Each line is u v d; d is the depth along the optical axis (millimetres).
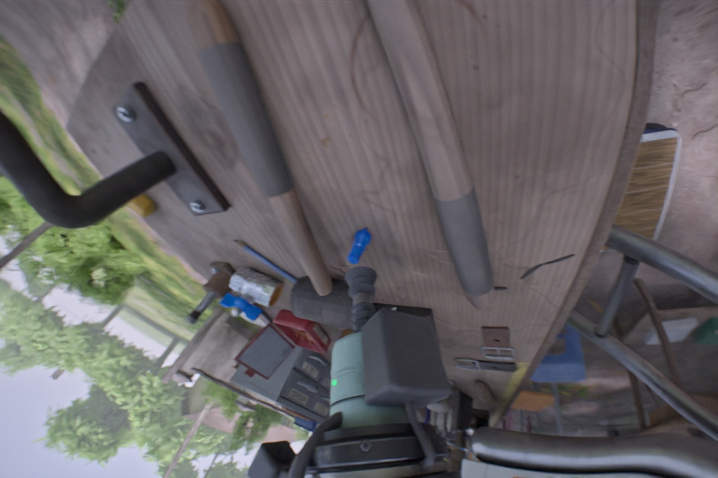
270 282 315
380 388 79
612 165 108
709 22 362
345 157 160
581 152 110
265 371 411
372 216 191
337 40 112
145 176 183
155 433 10438
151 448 11071
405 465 65
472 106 115
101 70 166
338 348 114
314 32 112
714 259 728
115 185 163
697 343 790
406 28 84
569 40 82
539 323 219
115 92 180
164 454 10509
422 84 96
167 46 137
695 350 1140
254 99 132
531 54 91
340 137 151
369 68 117
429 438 75
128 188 172
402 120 131
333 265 261
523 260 172
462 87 110
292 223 183
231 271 357
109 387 10240
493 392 401
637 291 1042
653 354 1329
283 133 162
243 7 111
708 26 366
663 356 1306
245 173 202
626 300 1107
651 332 923
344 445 70
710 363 1166
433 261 205
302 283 262
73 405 9905
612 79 84
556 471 222
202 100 162
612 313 510
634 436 197
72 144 1855
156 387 10660
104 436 9281
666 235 796
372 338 97
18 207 2550
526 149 120
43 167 119
